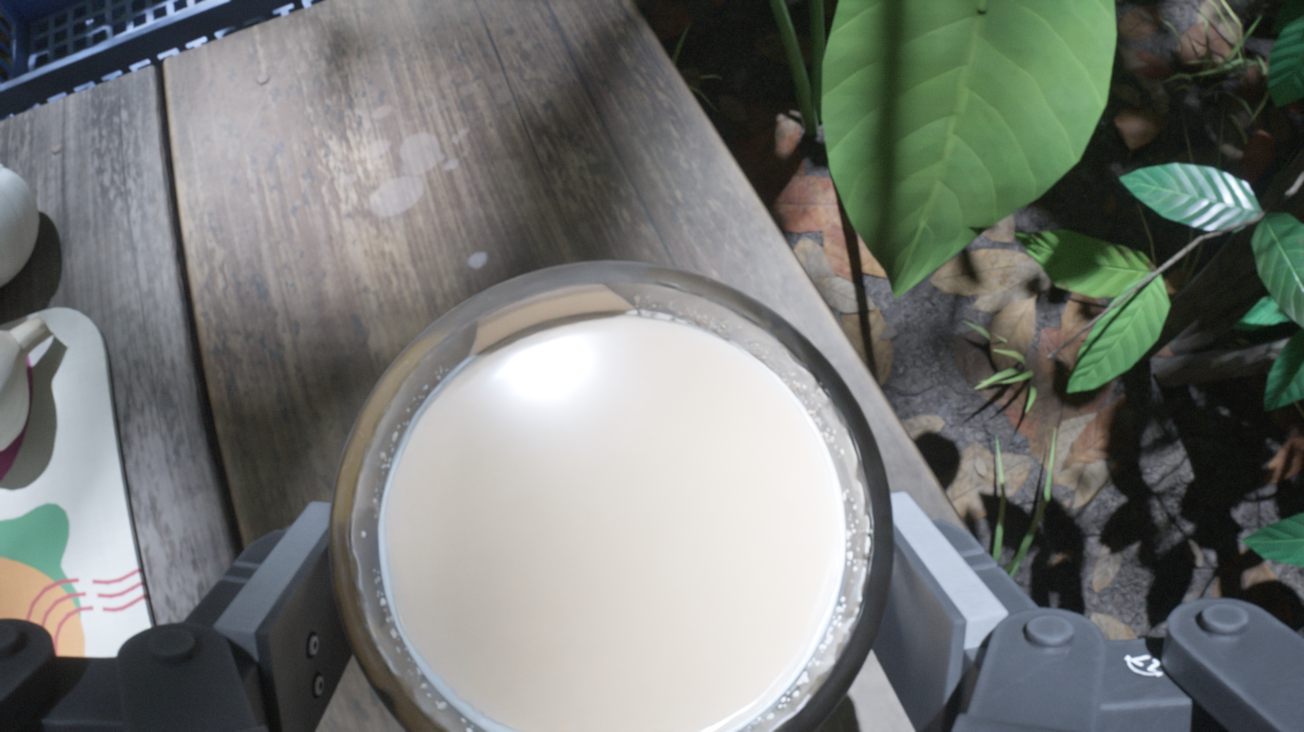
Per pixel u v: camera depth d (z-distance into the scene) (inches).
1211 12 43.49
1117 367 16.19
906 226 22.56
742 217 10.81
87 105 12.26
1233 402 28.56
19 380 8.19
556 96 12.24
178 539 7.93
